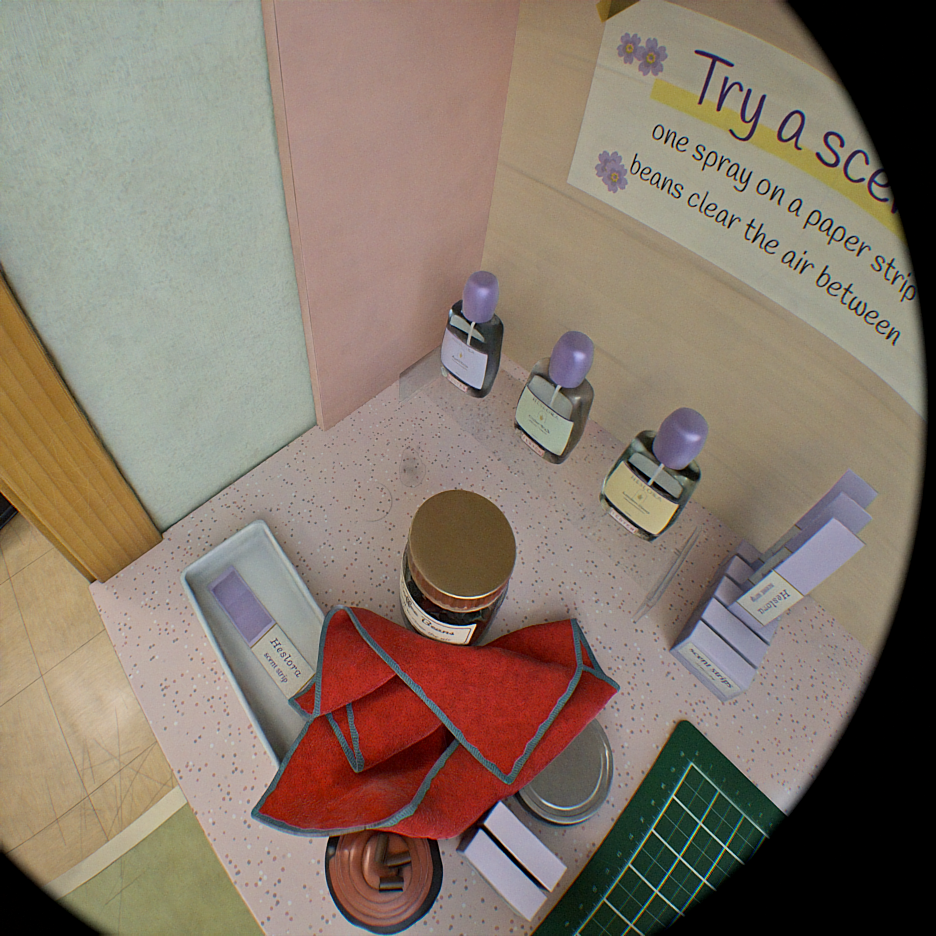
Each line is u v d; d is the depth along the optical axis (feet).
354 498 1.369
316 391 1.395
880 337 0.798
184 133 0.806
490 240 1.530
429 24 0.950
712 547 1.264
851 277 0.805
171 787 3.134
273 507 1.351
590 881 0.821
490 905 0.814
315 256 1.093
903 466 0.839
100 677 3.571
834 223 0.791
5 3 0.523
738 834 0.834
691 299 1.109
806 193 0.811
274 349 1.246
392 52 0.932
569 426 1.140
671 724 1.002
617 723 1.011
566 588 1.207
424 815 0.772
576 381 1.081
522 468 1.429
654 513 1.040
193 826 2.992
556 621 1.124
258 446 1.414
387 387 1.628
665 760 0.949
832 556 0.797
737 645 0.996
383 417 1.549
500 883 0.759
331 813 0.810
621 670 1.081
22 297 0.760
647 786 0.921
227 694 1.058
